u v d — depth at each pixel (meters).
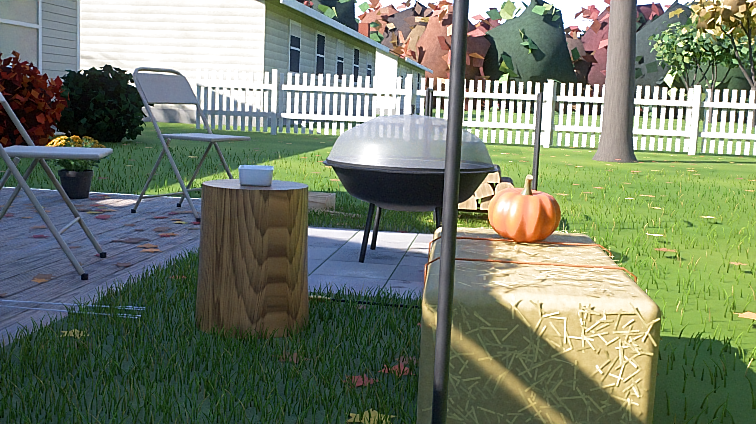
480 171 3.522
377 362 2.260
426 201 3.482
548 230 2.124
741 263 3.795
